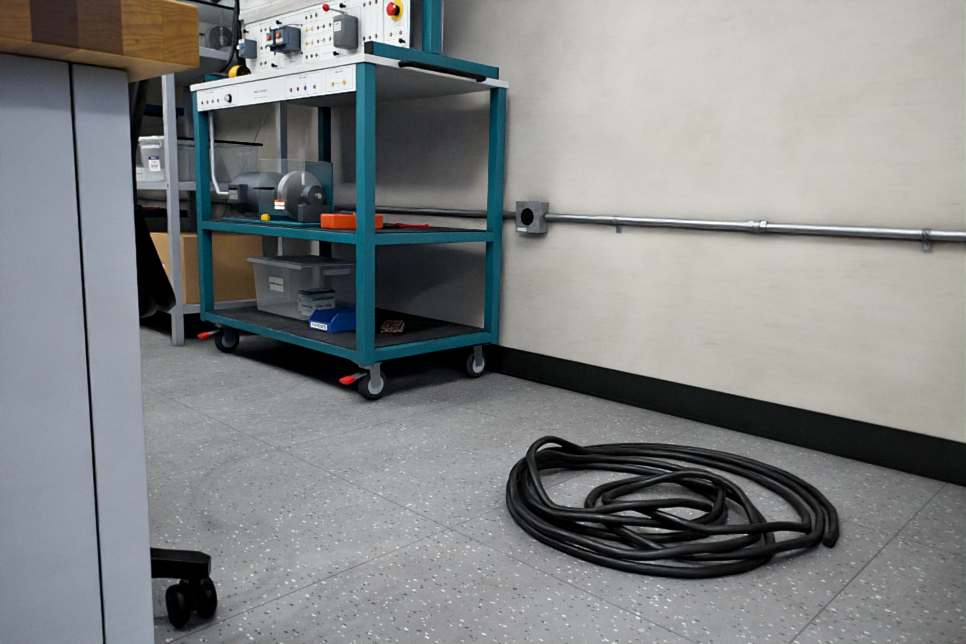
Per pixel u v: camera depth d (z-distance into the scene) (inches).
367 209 84.35
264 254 149.38
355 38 93.48
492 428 81.36
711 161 82.01
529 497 59.42
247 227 102.47
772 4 75.83
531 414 87.10
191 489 62.43
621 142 89.69
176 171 116.07
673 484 66.56
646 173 87.75
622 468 69.02
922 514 61.51
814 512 60.63
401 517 58.13
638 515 59.74
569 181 95.58
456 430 80.30
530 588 48.03
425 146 113.62
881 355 71.96
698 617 45.20
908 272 69.64
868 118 70.71
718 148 81.31
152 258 38.70
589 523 58.00
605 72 90.28
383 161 120.87
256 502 60.18
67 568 23.35
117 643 24.79
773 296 78.70
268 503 60.05
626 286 91.19
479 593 47.25
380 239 86.30
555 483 66.02
